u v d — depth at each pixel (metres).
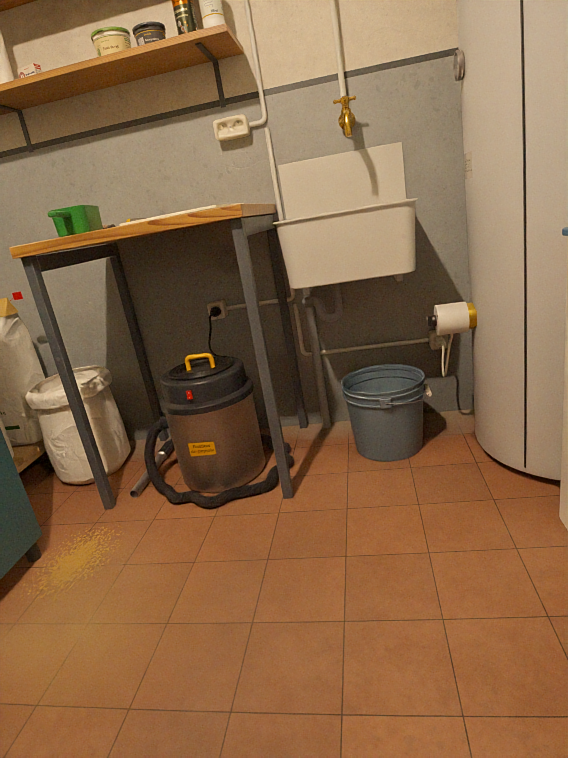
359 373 1.709
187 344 1.903
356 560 1.159
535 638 0.880
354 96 1.445
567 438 1.069
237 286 1.793
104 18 1.543
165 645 1.010
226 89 1.568
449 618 0.955
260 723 0.816
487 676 0.827
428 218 1.620
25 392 1.811
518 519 1.198
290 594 1.090
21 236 1.842
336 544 1.227
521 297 1.175
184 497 1.520
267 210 1.515
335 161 1.593
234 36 1.402
